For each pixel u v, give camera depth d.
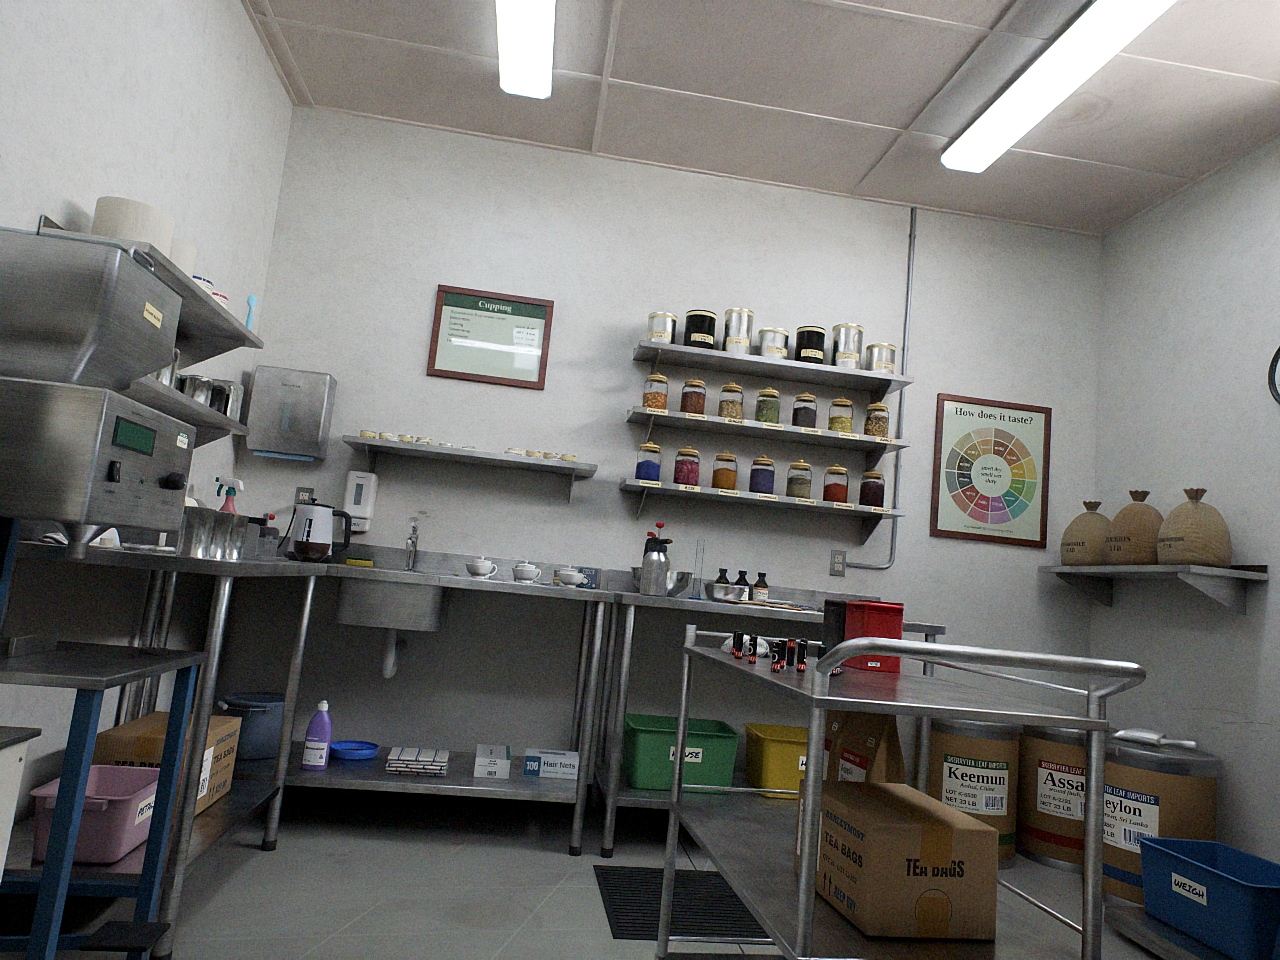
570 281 3.635
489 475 3.494
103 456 1.459
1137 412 3.651
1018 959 1.102
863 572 3.672
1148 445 3.563
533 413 3.549
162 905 1.841
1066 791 3.273
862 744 1.543
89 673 1.409
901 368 3.804
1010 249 3.946
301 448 3.298
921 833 1.147
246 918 2.116
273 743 2.934
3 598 1.758
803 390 3.727
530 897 2.424
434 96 3.388
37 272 1.501
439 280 3.556
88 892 1.704
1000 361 3.876
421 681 3.366
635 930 2.259
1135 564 3.243
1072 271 3.978
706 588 3.120
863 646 1.005
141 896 1.713
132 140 2.304
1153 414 3.556
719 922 2.367
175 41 2.484
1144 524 3.254
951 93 3.035
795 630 3.601
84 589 2.320
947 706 1.111
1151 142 3.223
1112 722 3.588
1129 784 2.902
